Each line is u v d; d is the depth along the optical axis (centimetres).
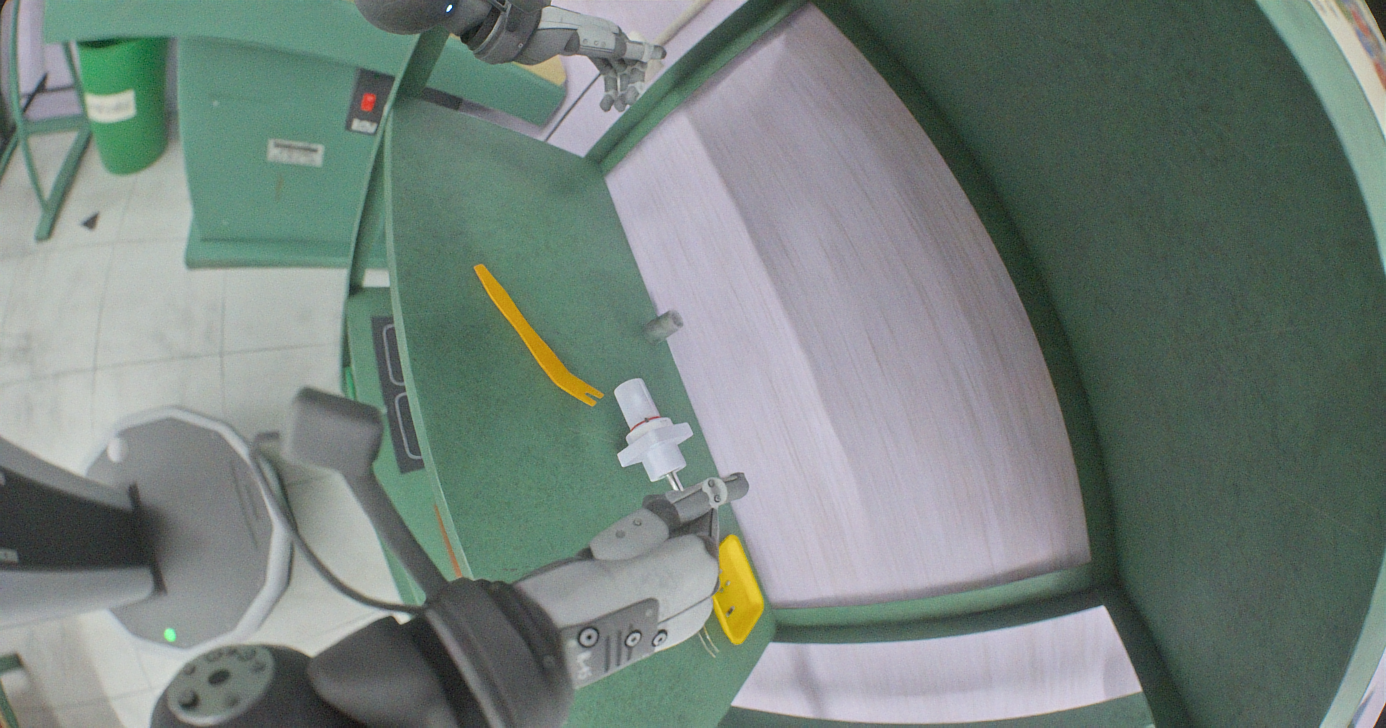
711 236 45.3
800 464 41.7
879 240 33.8
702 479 43.8
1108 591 19.3
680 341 50.1
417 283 25.2
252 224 59.2
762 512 45.4
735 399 46.1
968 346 29.9
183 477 32.8
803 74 35.0
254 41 19.2
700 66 40.9
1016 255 24.9
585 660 9.9
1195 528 8.6
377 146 29.9
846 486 38.6
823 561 40.9
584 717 21.2
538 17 17.4
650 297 52.4
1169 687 7.6
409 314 23.9
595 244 45.2
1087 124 9.8
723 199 43.6
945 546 32.3
